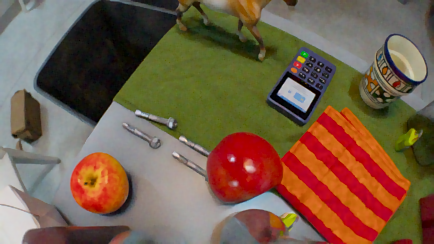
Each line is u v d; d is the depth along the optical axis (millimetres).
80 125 1156
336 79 379
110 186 258
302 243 91
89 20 691
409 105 362
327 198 294
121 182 272
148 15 675
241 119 354
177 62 391
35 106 1146
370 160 312
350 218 283
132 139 345
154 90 373
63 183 318
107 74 903
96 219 301
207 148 339
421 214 286
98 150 339
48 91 625
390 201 285
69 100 747
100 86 889
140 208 309
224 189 252
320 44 407
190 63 390
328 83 359
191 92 371
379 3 1519
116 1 666
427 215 270
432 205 261
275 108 356
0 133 1137
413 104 364
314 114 356
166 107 362
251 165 244
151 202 313
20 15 1568
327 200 293
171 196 316
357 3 1495
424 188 305
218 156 262
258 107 361
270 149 265
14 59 1361
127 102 365
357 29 1390
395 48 300
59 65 647
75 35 662
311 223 287
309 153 319
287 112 343
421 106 363
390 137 341
